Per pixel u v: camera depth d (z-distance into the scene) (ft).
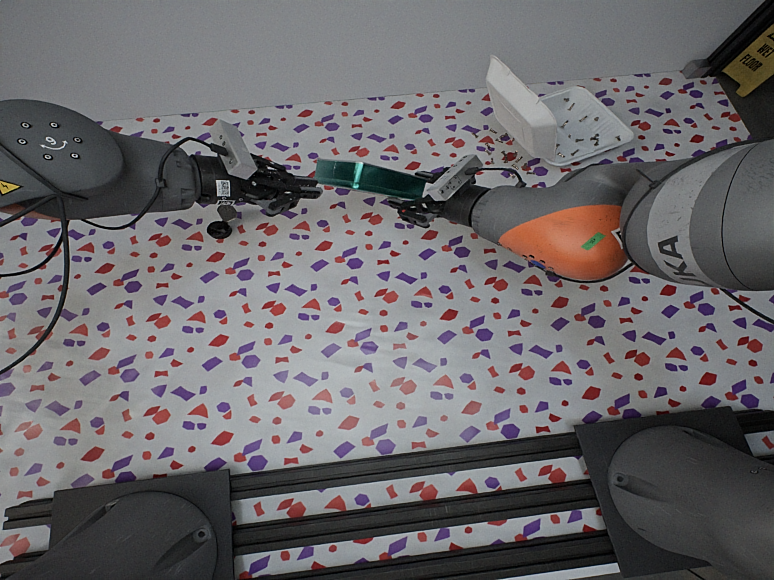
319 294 2.461
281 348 2.345
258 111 2.949
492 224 1.578
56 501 1.934
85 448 2.154
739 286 0.852
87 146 1.064
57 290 2.463
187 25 2.240
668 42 2.793
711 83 3.059
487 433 2.188
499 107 2.366
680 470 1.688
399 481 2.105
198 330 2.380
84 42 2.270
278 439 2.173
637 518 1.818
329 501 2.071
